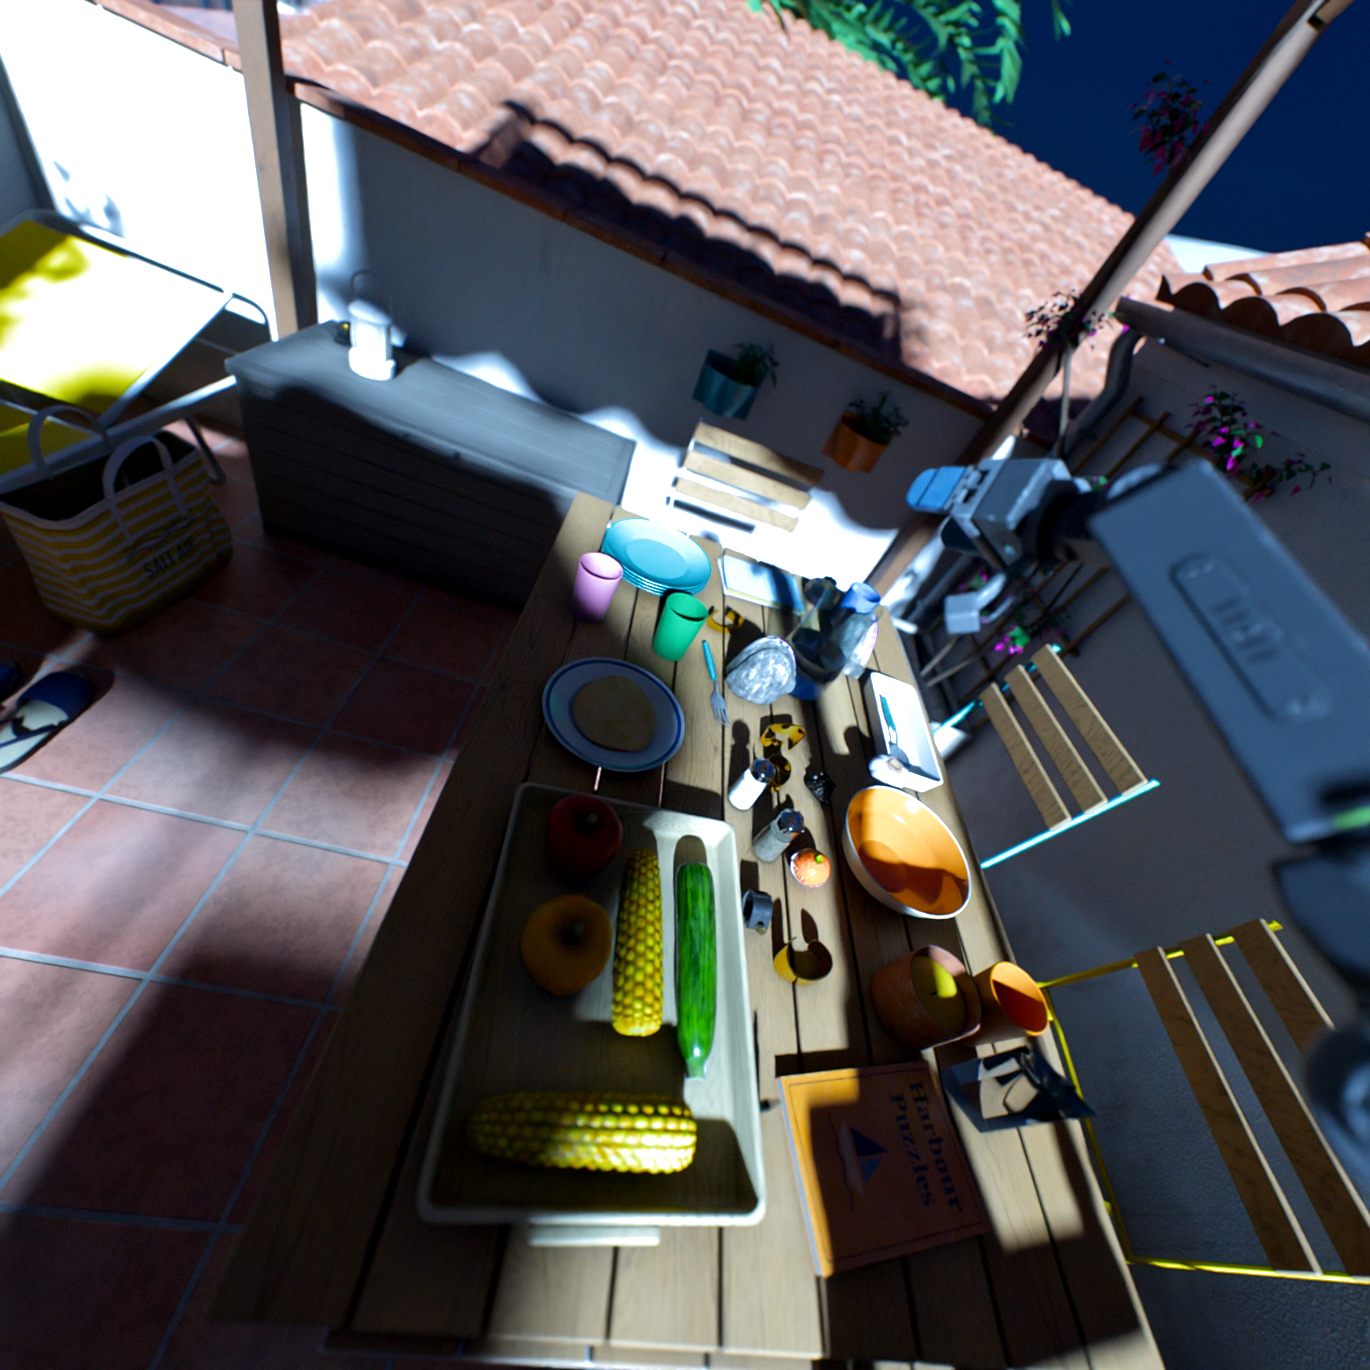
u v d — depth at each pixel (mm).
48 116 1539
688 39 4282
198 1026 961
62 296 1511
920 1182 518
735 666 908
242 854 1160
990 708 1381
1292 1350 885
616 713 766
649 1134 435
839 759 905
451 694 1625
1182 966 1173
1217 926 1137
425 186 1588
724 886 646
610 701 776
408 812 1344
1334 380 1069
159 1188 828
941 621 2275
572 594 950
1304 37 1219
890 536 2241
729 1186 469
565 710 755
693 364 1858
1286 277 1418
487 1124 414
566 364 1884
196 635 1464
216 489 1852
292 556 1770
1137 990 1239
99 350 1482
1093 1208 568
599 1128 430
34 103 1523
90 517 1203
